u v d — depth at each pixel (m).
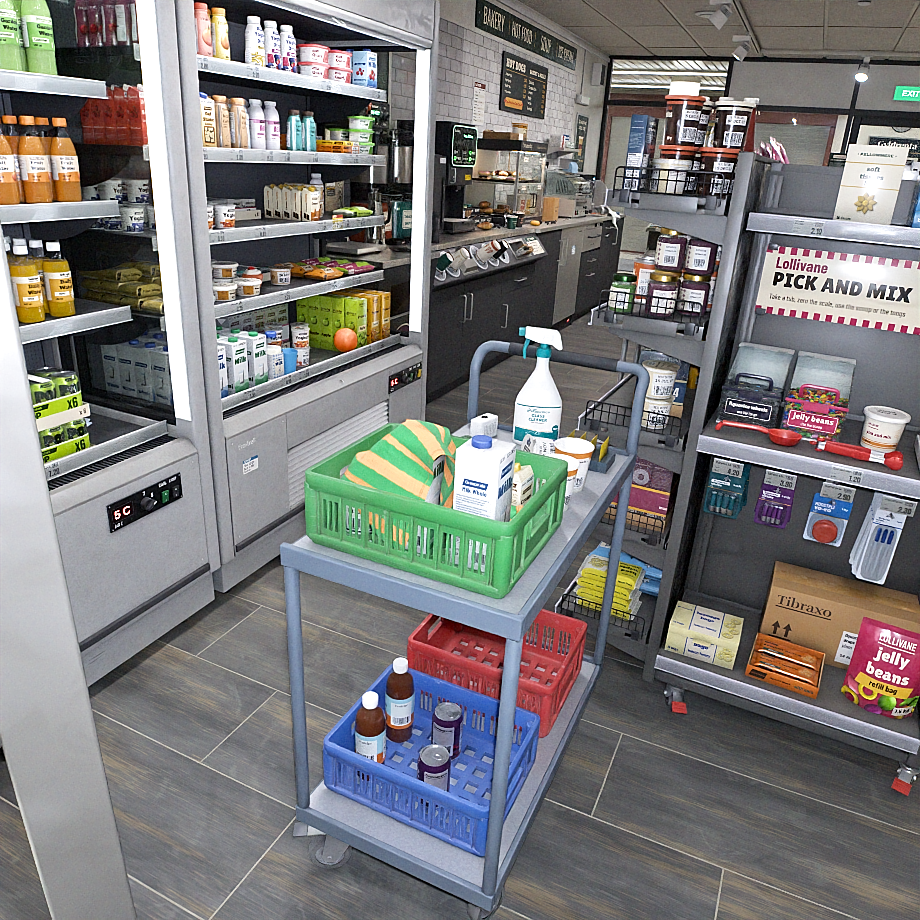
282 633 2.247
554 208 5.921
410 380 3.133
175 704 1.933
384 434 1.344
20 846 1.506
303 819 1.389
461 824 1.310
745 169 1.475
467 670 1.619
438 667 1.794
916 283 1.641
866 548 1.684
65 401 1.791
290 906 1.427
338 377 2.678
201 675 2.046
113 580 1.863
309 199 2.631
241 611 2.341
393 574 1.117
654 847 1.600
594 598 2.039
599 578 2.008
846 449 1.535
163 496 1.950
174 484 1.987
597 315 1.731
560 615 1.790
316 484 1.134
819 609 1.837
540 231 5.361
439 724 1.471
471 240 4.380
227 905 1.420
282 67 2.382
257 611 2.346
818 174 1.679
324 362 2.740
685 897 1.489
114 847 0.321
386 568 1.132
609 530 1.905
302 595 2.446
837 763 1.857
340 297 2.956
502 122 6.009
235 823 1.599
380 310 3.093
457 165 4.455
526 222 5.640
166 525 1.998
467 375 4.869
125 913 0.338
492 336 4.971
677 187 1.647
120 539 1.857
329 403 2.614
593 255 6.900
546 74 6.620
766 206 1.739
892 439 1.572
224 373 2.291
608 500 1.416
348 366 2.869
